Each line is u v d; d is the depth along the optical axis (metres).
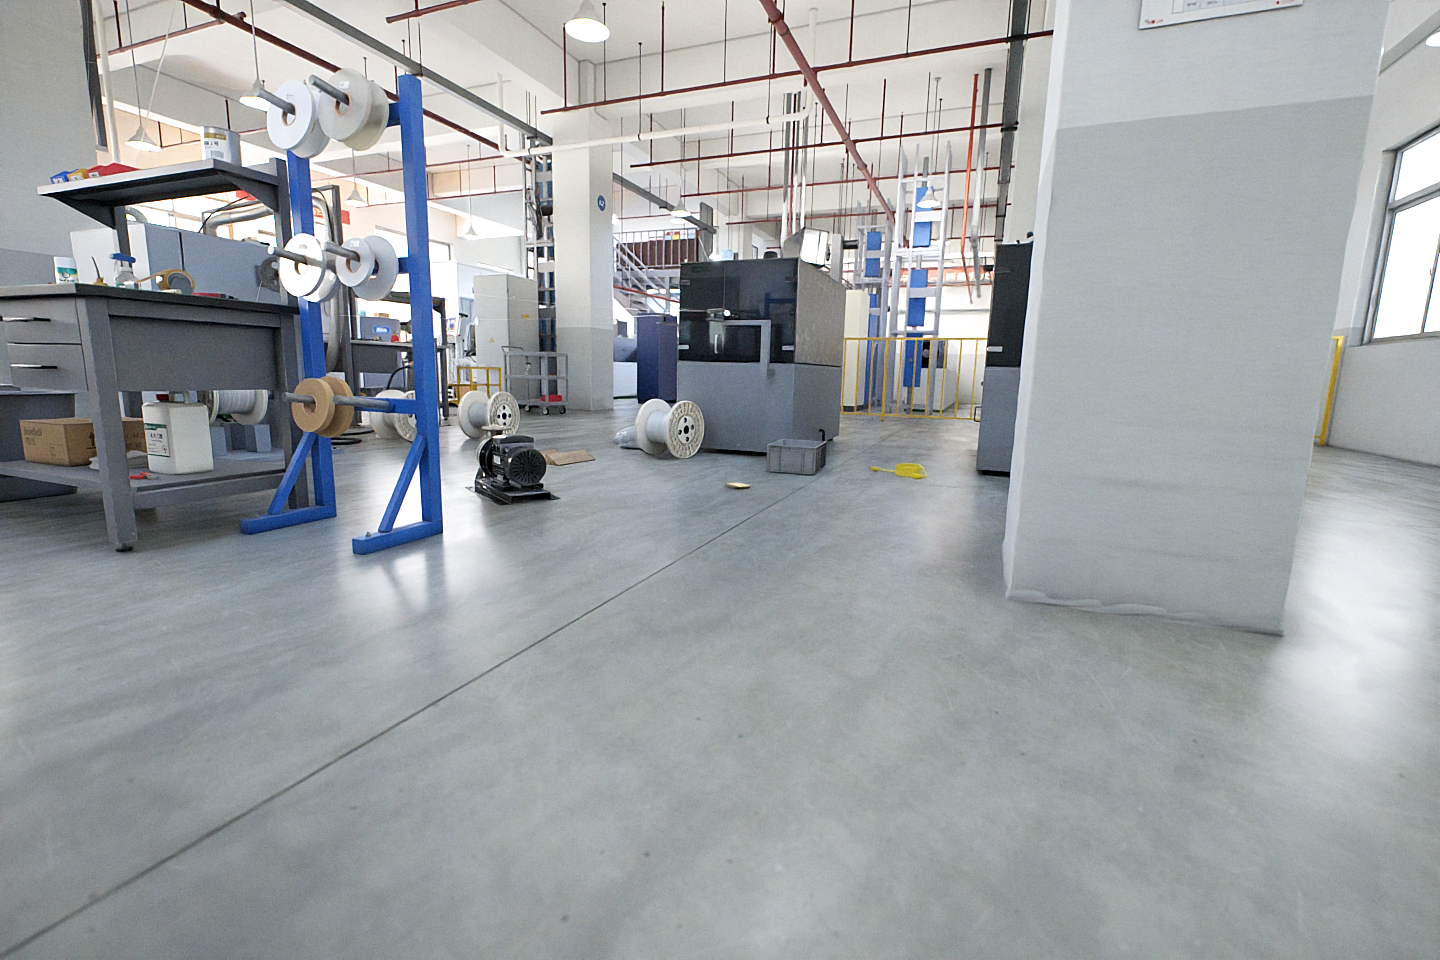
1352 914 0.719
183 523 2.314
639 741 1.021
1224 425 1.496
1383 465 4.987
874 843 0.810
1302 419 1.440
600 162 8.912
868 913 0.704
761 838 0.814
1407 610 1.716
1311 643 1.479
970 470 4.156
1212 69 1.413
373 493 2.938
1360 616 1.662
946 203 9.652
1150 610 1.605
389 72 8.973
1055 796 0.911
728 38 7.840
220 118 9.885
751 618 1.547
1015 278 4.887
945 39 6.980
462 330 10.172
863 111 9.898
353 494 2.905
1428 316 5.403
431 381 2.166
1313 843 0.830
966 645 1.421
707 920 0.690
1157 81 1.453
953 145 11.244
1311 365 1.420
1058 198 1.563
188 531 2.208
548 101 8.381
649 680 1.224
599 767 0.952
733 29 7.632
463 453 4.374
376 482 3.215
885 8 7.120
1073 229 1.555
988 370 3.825
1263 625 1.521
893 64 7.211
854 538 2.336
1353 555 2.270
